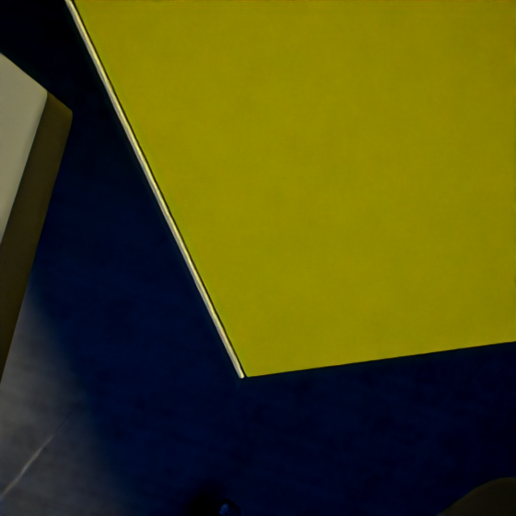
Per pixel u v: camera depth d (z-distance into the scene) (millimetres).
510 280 198
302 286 223
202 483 348
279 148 213
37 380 328
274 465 355
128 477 341
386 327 216
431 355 367
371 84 197
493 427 377
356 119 202
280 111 210
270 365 236
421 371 366
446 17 185
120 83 227
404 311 213
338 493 363
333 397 358
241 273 230
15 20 314
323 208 213
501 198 193
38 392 329
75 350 331
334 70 200
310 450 358
